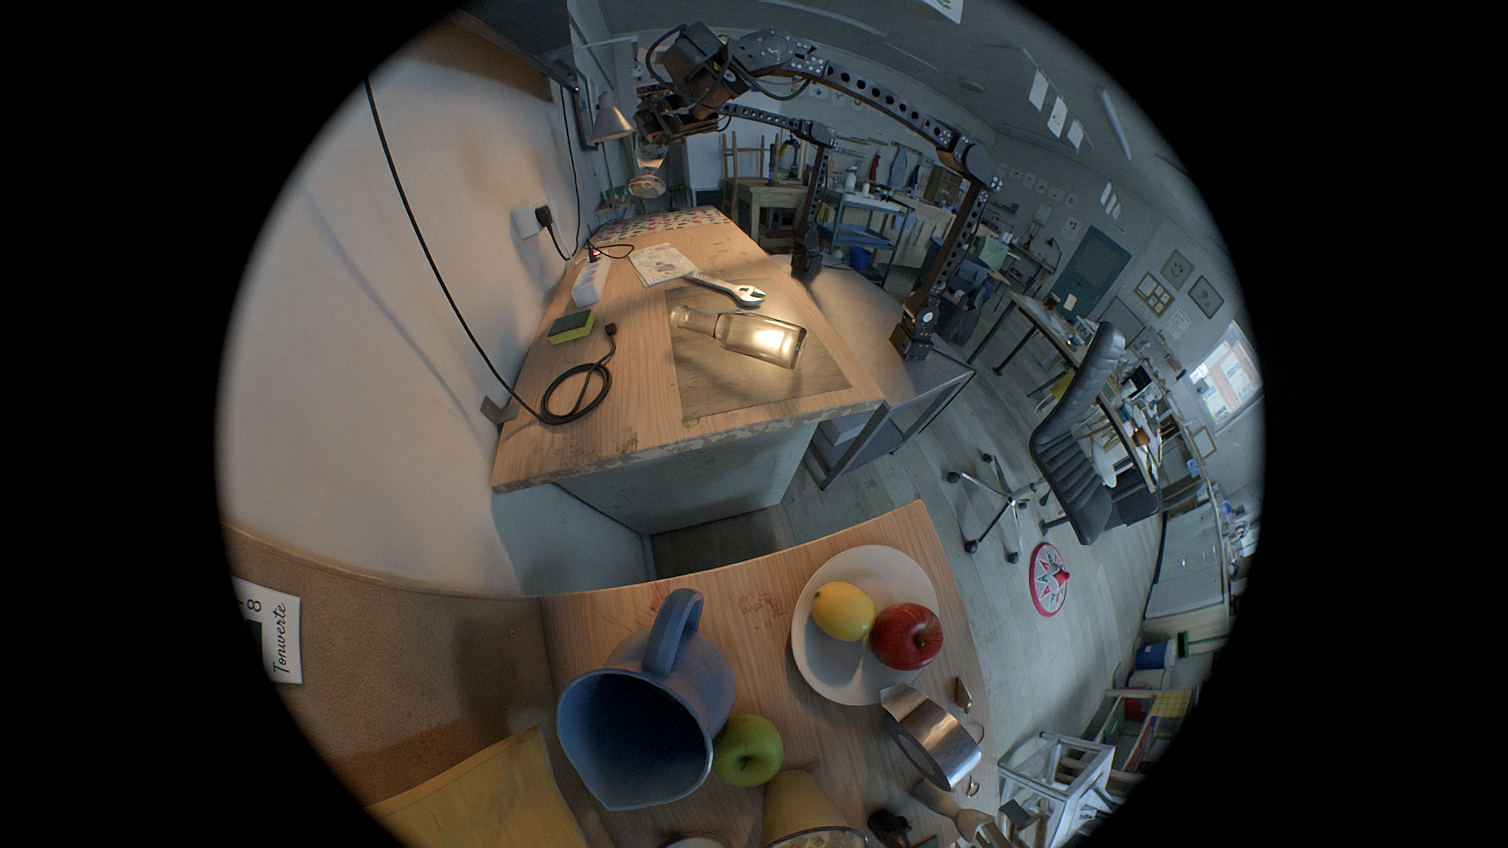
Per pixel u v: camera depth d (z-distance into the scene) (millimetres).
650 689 199
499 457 278
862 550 268
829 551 287
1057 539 878
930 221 1724
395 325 120
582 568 461
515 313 366
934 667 203
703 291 461
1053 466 549
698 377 341
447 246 171
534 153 312
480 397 274
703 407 315
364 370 89
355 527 70
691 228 717
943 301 1179
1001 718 461
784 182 1566
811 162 2583
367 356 90
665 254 577
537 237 420
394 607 67
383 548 93
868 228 1657
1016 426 1301
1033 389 1528
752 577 274
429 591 106
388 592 67
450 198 142
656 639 123
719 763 125
